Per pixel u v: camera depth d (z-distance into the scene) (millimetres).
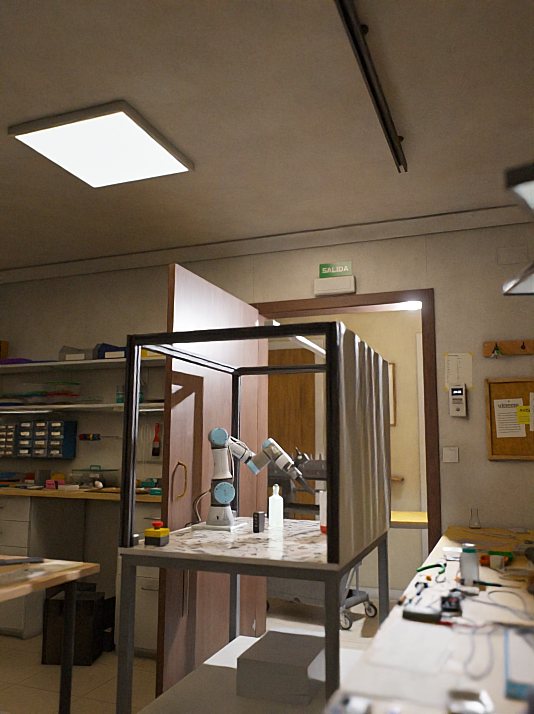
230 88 2318
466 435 3409
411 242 3675
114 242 4094
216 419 3280
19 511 3773
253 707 2203
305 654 2369
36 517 3797
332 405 1979
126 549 2158
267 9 1895
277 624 4022
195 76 2244
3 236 3990
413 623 1483
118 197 3348
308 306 3854
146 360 3928
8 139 2717
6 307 4796
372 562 4790
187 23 1961
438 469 3431
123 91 2342
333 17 1928
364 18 1932
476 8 1883
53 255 4385
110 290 4447
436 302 3571
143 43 2060
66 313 4568
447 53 2100
